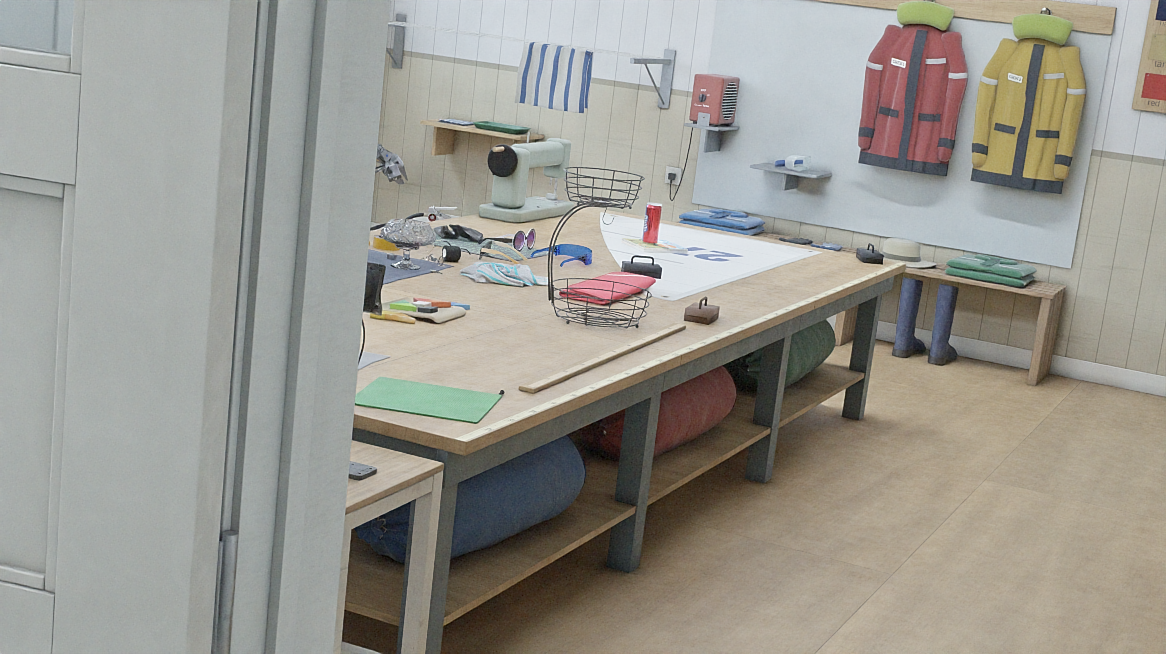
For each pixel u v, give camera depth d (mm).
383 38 1345
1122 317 7521
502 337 4276
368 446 3364
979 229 7737
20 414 1273
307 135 1272
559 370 3941
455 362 3952
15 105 1215
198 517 1237
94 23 1186
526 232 6025
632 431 4399
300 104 1259
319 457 1379
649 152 8415
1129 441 6571
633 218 6688
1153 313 7460
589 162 8568
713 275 5571
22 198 1240
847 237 8027
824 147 8006
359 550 3862
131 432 1235
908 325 7620
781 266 5926
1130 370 7532
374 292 3397
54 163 1215
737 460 5663
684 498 5174
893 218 7907
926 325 7918
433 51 8877
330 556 1425
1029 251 7652
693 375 4547
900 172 7862
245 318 1262
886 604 4454
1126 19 7338
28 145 1218
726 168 8238
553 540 4083
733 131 8195
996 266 7433
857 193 7966
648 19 8318
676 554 4655
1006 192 7660
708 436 5199
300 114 1262
